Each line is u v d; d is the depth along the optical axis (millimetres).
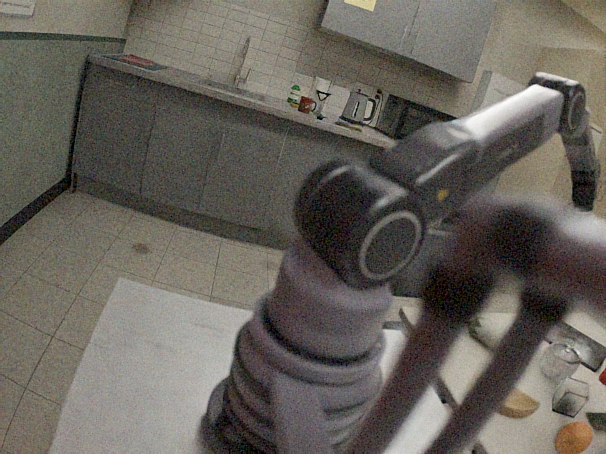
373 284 321
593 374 686
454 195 367
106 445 262
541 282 75
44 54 1357
